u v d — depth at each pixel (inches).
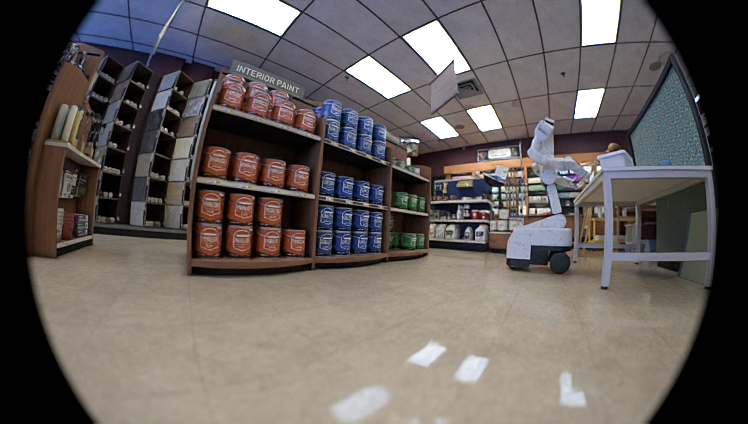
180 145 84.11
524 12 60.27
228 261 39.69
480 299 36.28
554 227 59.09
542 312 26.40
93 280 16.57
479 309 31.15
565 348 15.31
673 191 25.05
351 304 33.63
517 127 175.79
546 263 59.05
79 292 11.78
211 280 35.14
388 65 121.16
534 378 12.31
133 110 64.06
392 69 124.95
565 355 14.11
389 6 74.92
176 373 9.97
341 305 32.81
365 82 141.51
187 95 85.55
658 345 7.85
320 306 31.48
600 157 45.32
